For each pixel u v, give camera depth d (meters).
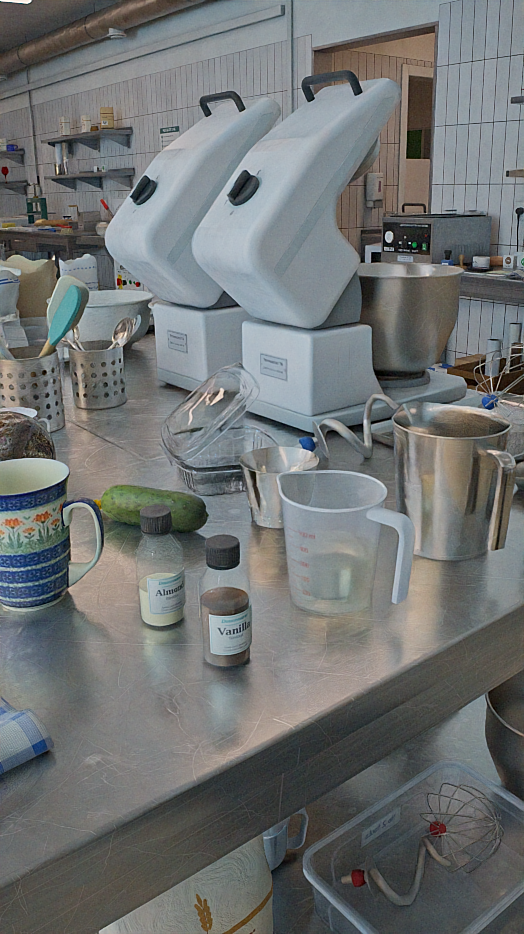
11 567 0.704
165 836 0.514
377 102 1.141
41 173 8.211
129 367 1.732
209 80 5.542
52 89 7.577
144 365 1.749
